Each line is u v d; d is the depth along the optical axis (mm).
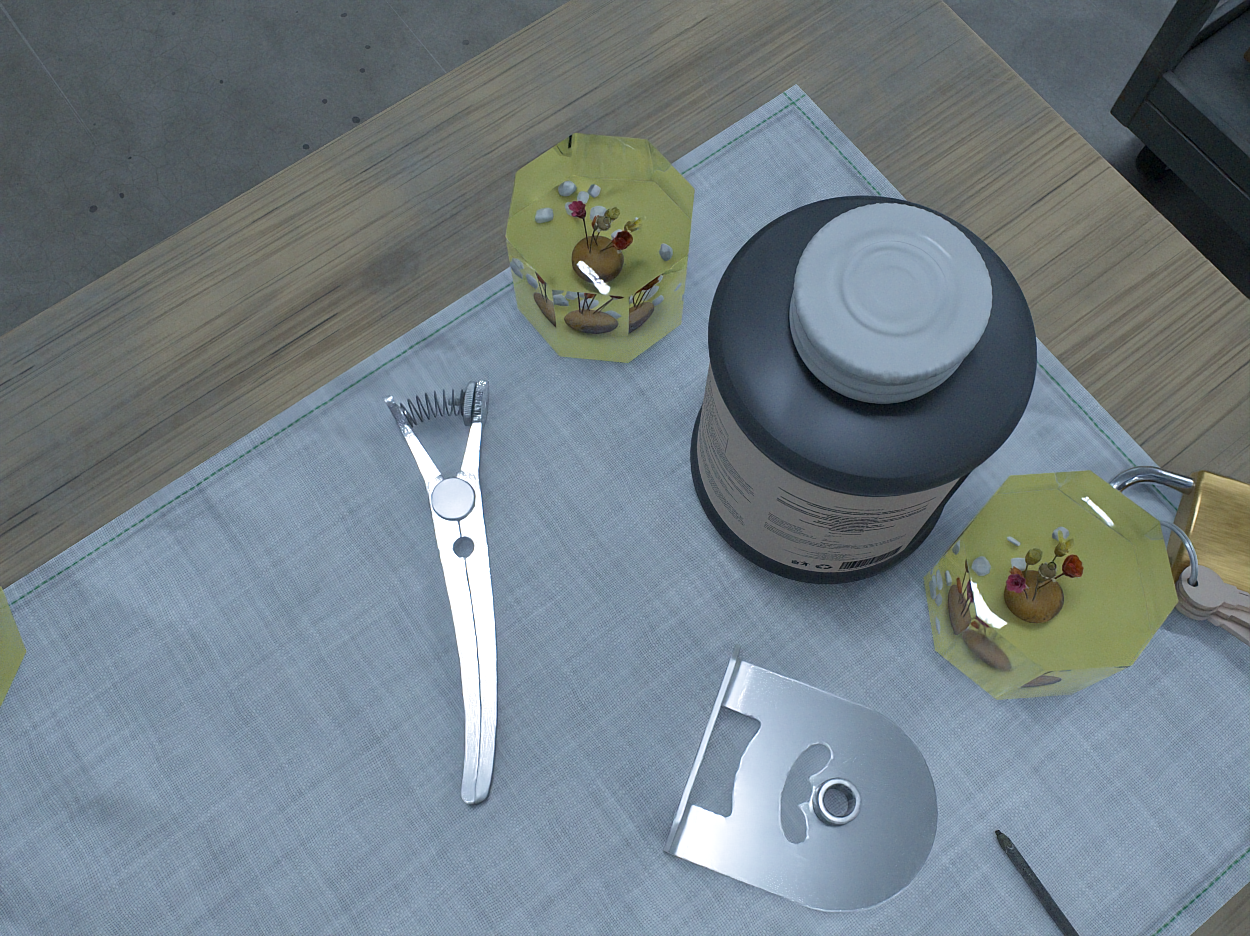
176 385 435
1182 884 378
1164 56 1253
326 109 1522
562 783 387
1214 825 384
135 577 409
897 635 404
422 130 472
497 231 457
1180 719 396
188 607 406
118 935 371
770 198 462
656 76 481
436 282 449
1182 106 1274
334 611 406
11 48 1550
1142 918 375
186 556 412
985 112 477
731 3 494
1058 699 397
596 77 481
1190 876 379
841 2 494
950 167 468
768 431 321
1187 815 385
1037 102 478
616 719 394
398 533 415
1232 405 435
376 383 434
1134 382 438
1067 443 428
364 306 446
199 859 379
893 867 377
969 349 302
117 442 427
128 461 425
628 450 426
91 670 399
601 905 375
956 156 470
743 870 376
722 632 404
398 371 436
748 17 492
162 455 425
